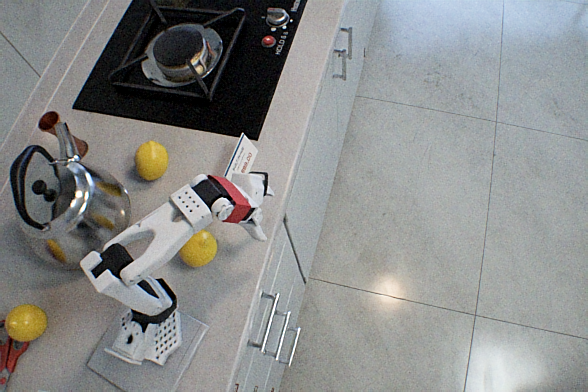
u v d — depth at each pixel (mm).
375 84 1930
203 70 942
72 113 945
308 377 1487
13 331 689
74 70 996
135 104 926
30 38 876
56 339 751
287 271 1091
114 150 895
